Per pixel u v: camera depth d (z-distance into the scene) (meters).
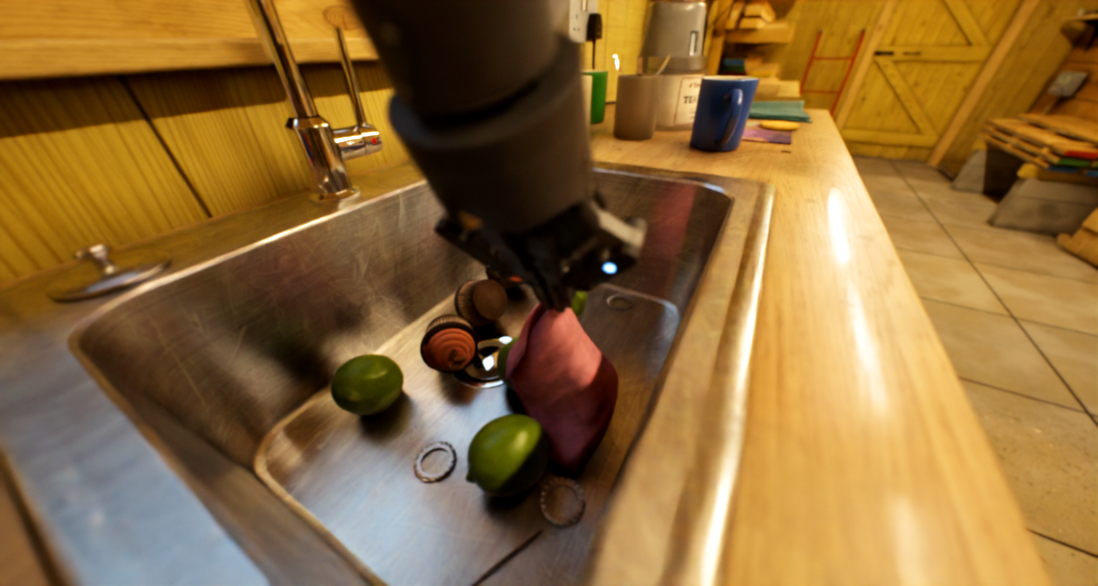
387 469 0.312
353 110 0.384
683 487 0.128
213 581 0.107
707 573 0.106
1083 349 1.413
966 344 1.447
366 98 0.461
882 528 0.118
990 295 1.722
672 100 0.632
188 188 0.337
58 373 0.180
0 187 0.250
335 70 0.419
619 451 0.322
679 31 0.723
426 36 0.088
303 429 0.346
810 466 0.136
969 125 3.275
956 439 0.144
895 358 0.181
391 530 0.272
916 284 1.809
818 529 0.118
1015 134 2.407
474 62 0.095
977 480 0.130
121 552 0.113
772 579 0.107
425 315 0.487
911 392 0.163
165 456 0.143
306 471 0.311
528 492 0.293
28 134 0.253
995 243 2.164
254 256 0.300
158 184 0.319
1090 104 2.469
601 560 0.110
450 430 0.342
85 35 0.264
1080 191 2.091
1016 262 1.975
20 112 0.248
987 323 1.552
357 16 0.091
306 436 0.340
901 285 0.235
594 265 0.196
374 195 0.394
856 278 0.243
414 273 0.456
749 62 2.487
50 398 0.167
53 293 0.233
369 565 0.253
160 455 0.142
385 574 0.249
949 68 3.181
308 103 0.336
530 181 0.124
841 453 0.140
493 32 0.091
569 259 0.228
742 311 0.208
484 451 0.261
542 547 0.261
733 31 2.165
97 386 0.172
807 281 0.241
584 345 0.297
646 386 0.382
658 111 0.651
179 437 0.193
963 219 2.462
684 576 0.105
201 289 0.275
